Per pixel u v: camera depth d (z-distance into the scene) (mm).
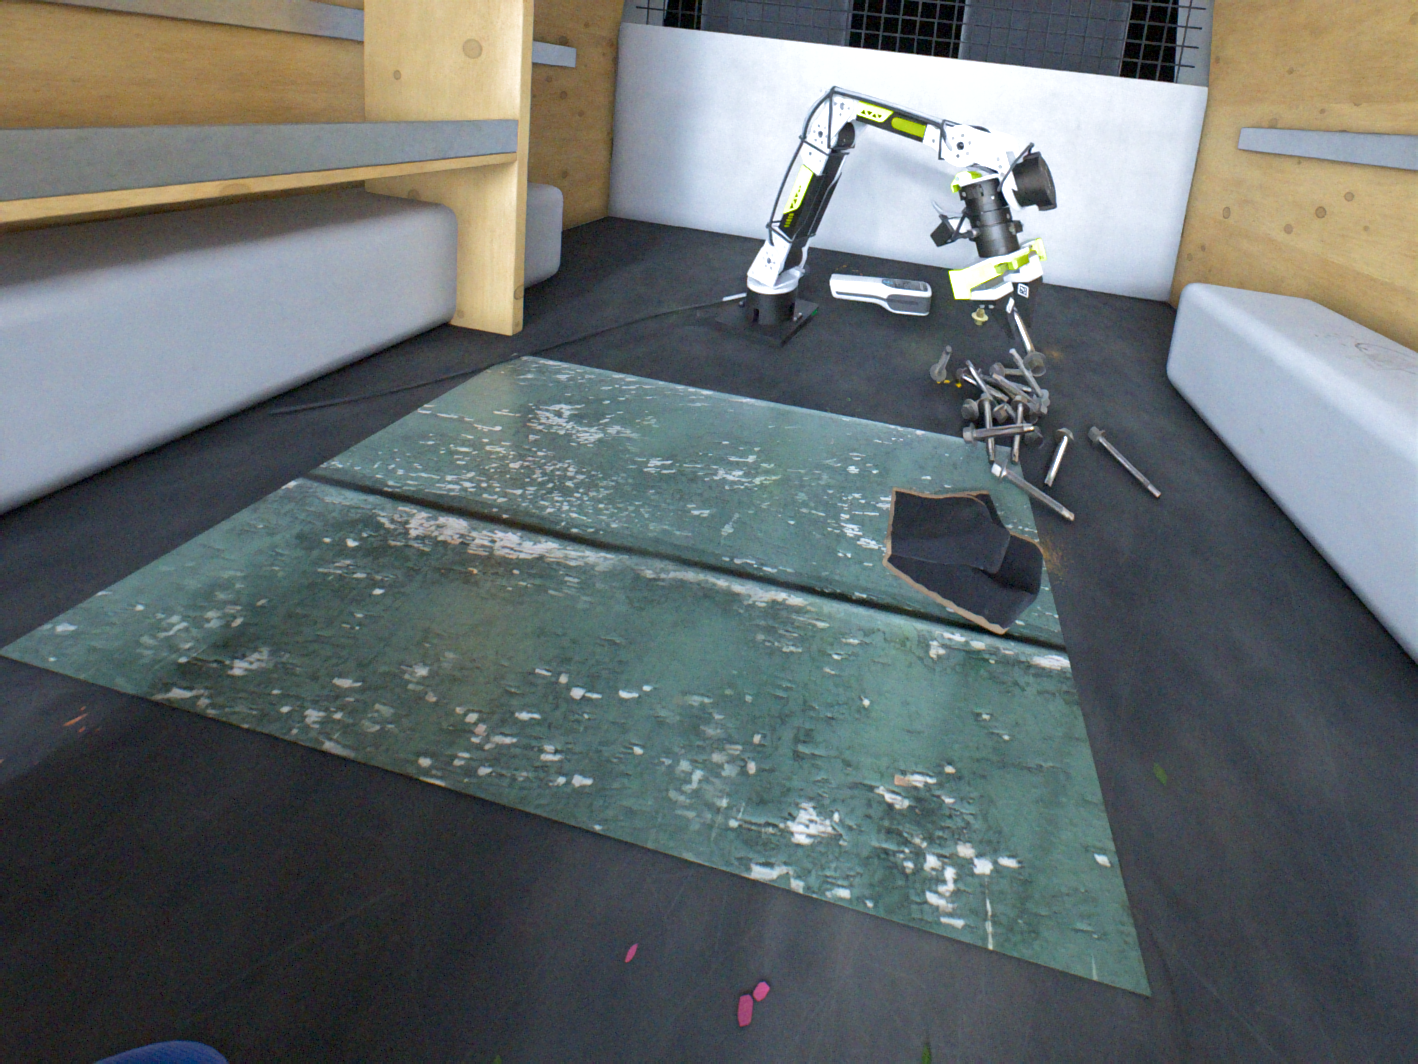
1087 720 299
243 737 248
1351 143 659
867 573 374
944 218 601
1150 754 286
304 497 380
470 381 539
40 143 282
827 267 1047
